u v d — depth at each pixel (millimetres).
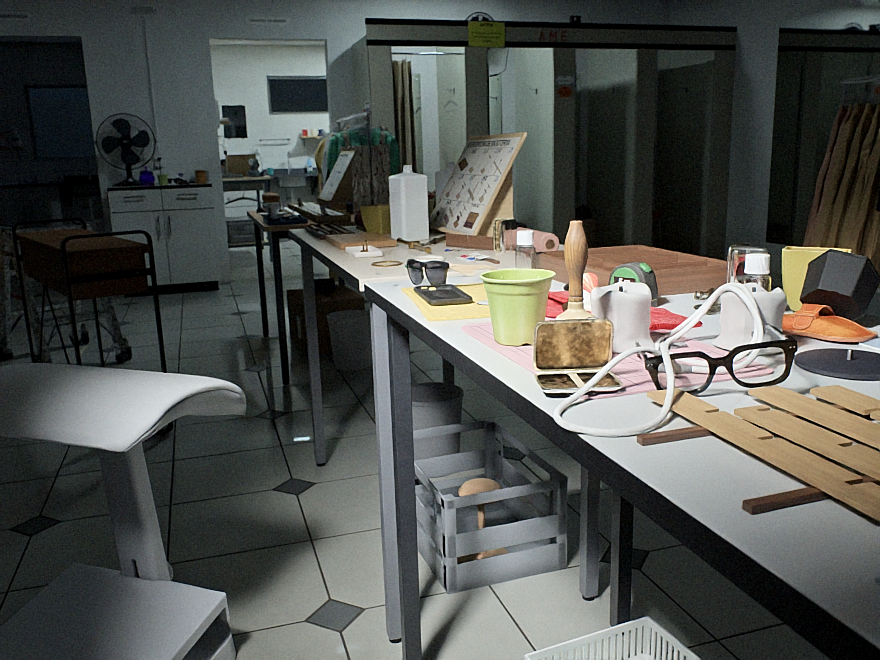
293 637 1801
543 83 6838
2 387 1490
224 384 1531
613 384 782
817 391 721
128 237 6255
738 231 7092
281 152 10412
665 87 7771
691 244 7610
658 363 747
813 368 815
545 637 1773
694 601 1896
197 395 1456
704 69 7162
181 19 6443
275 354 4405
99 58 6320
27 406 1427
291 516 2410
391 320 1444
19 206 9132
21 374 1539
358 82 6761
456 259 1773
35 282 7385
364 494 2551
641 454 616
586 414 713
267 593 1986
